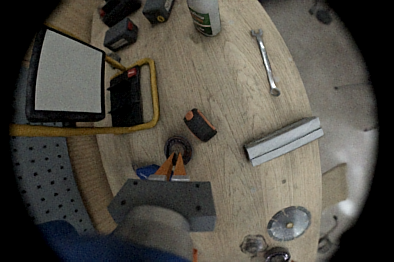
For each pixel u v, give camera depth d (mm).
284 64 197
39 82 89
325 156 791
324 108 776
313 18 696
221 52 236
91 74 164
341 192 714
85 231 239
